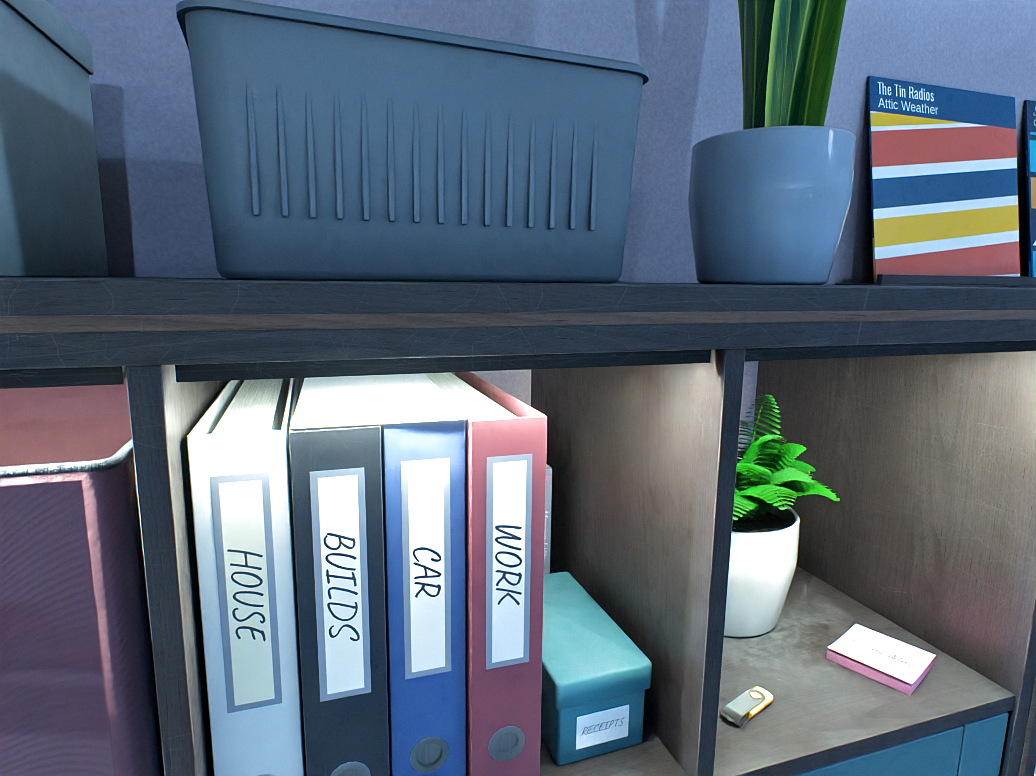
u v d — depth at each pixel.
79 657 0.326
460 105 0.395
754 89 0.581
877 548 0.718
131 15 0.628
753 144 0.543
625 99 0.435
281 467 0.361
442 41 0.379
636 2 0.793
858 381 0.733
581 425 0.643
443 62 0.386
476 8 0.732
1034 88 1.032
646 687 0.500
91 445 0.612
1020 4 0.993
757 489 0.622
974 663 0.616
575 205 0.435
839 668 0.617
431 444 0.388
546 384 0.734
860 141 0.939
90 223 0.529
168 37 0.641
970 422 0.610
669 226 0.860
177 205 0.669
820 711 0.554
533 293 0.361
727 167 0.559
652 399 0.506
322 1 0.680
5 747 0.322
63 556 0.316
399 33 0.370
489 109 0.402
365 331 0.334
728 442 0.427
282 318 0.319
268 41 0.350
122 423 0.617
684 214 0.864
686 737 0.479
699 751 0.465
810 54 0.581
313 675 0.382
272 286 0.316
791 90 0.574
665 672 0.505
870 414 0.719
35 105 0.437
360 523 0.375
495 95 0.402
